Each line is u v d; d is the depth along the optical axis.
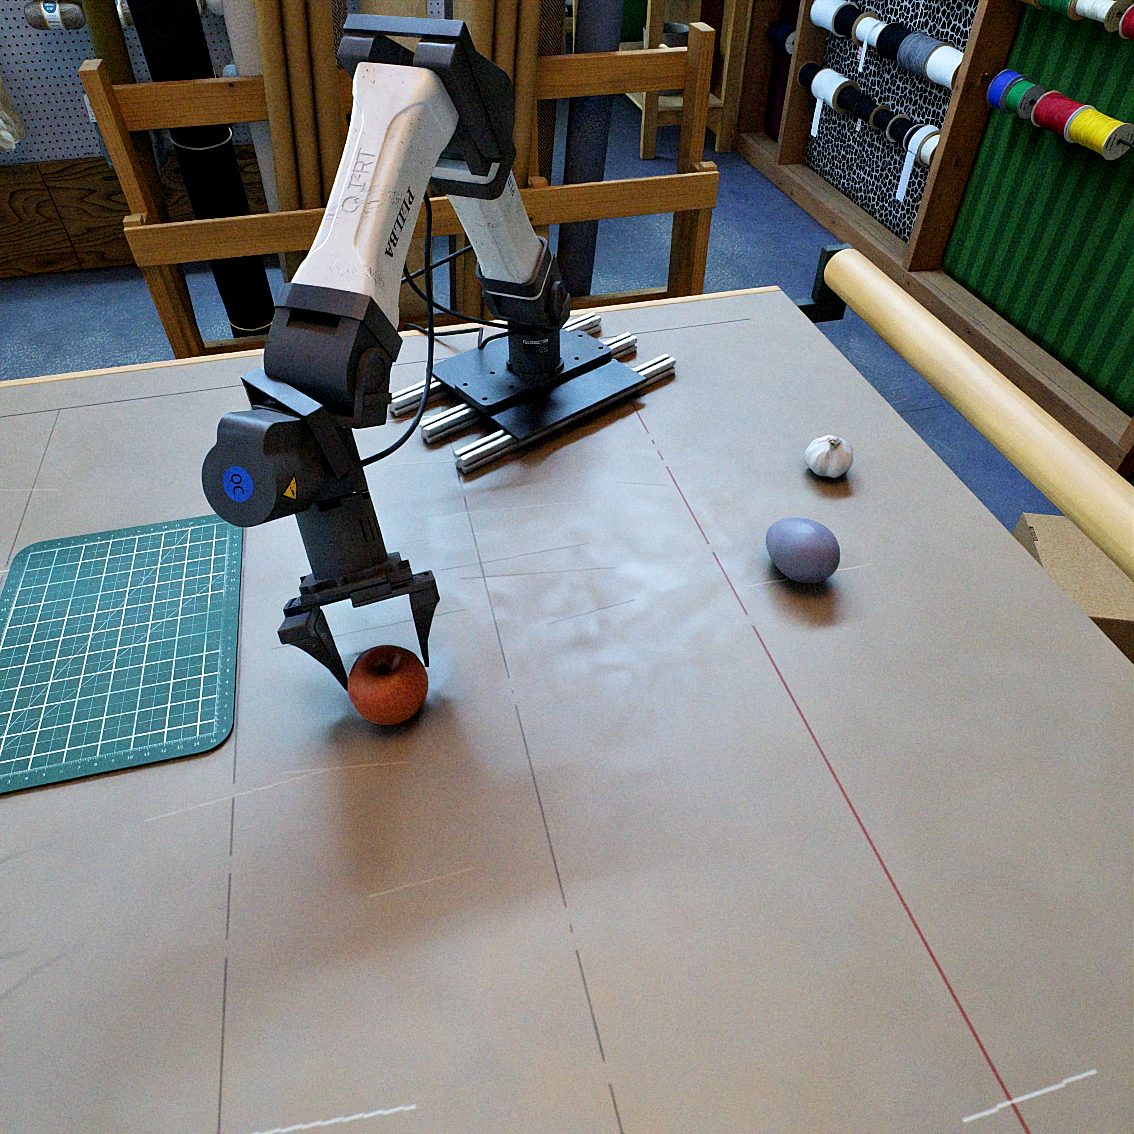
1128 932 0.553
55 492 0.884
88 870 0.583
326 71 1.787
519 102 1.930
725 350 1.096
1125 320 2.356
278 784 0.632
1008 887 0.575
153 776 0.637
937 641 0.735
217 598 0.768
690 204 2.137
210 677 0.702
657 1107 0.481
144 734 0.661
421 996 0.524
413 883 0.577
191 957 0.541
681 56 2.079
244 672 0.710
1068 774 0.639
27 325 2.968
